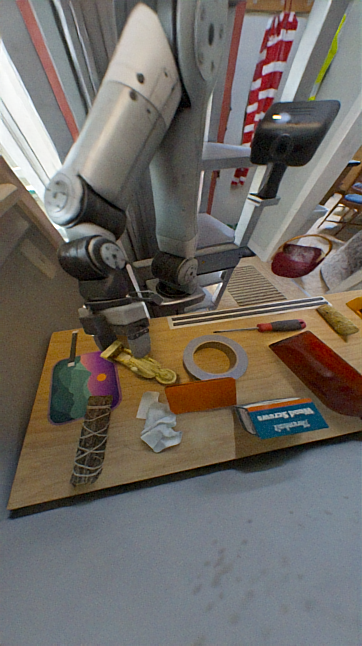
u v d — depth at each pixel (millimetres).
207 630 86
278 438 253
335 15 259
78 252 188
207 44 161
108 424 268
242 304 1559
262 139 300
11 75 665
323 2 253
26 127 794
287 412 218
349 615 83
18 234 360
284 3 839
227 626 87
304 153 299
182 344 359
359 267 1358
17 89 695
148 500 208
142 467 235
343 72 974
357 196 2093
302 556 113
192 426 265
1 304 299
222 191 1612
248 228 518
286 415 216
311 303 422
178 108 198
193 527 154
